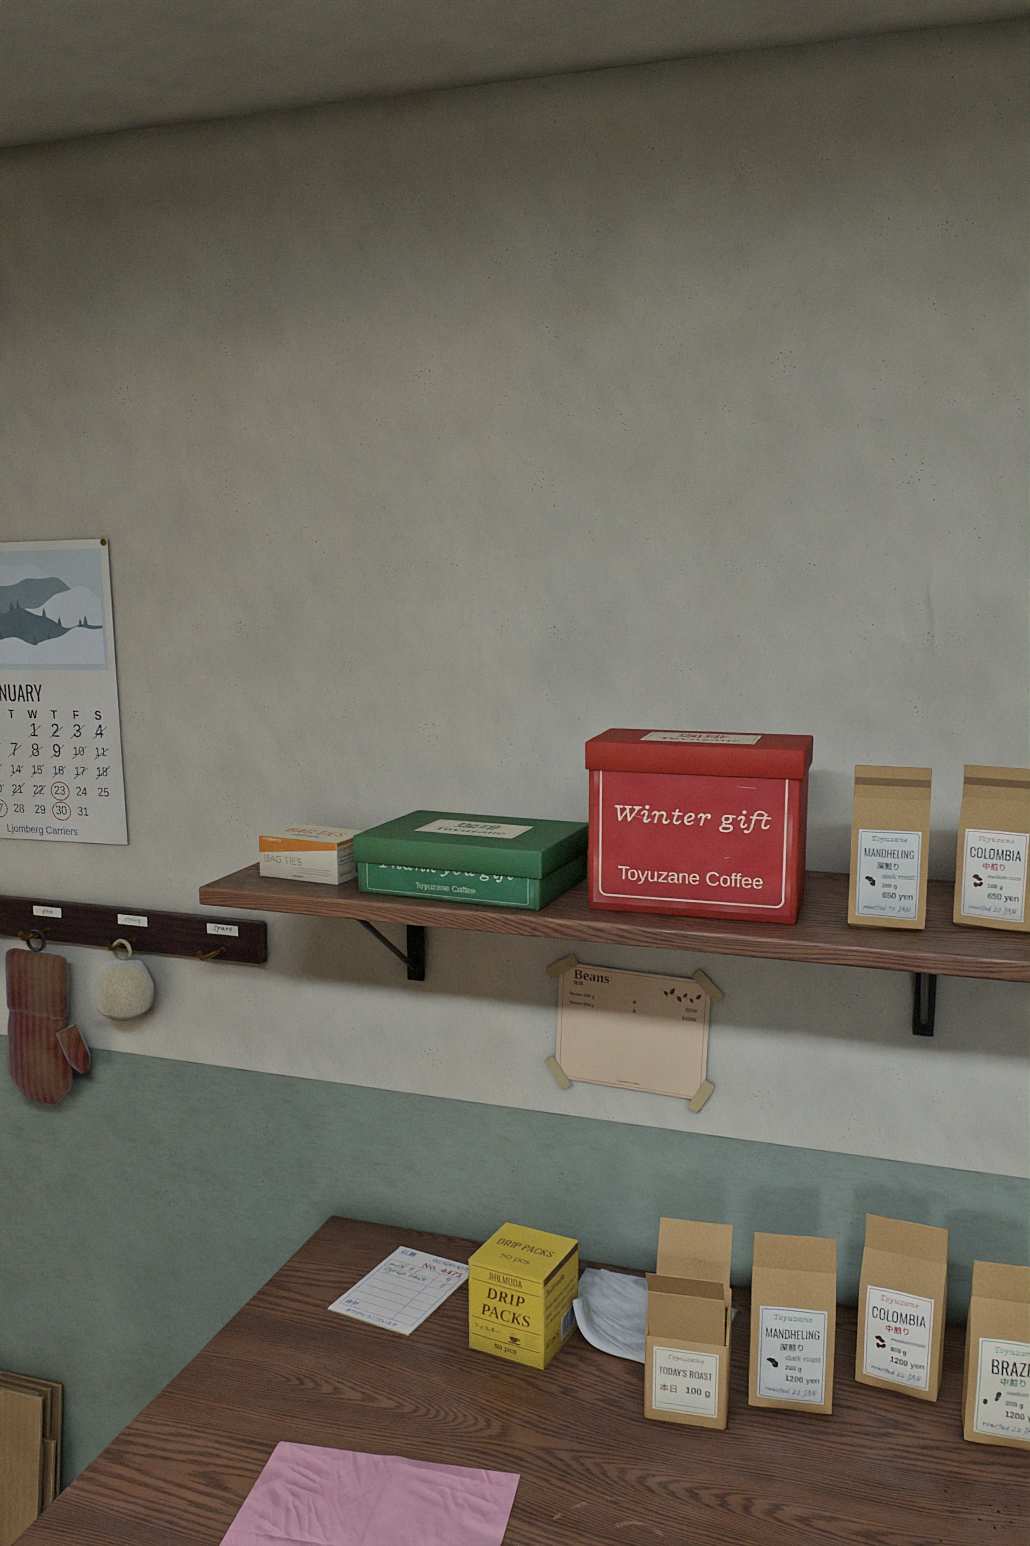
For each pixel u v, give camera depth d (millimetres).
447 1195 1800
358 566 1701
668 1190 1691
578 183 1534
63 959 1889
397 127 1595
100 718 1863
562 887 1446
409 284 1620
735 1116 1647
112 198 1736
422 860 1420
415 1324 1586
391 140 1600
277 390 1700
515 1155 1756
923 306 1432
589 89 1513
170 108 1630
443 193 1589
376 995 1789
